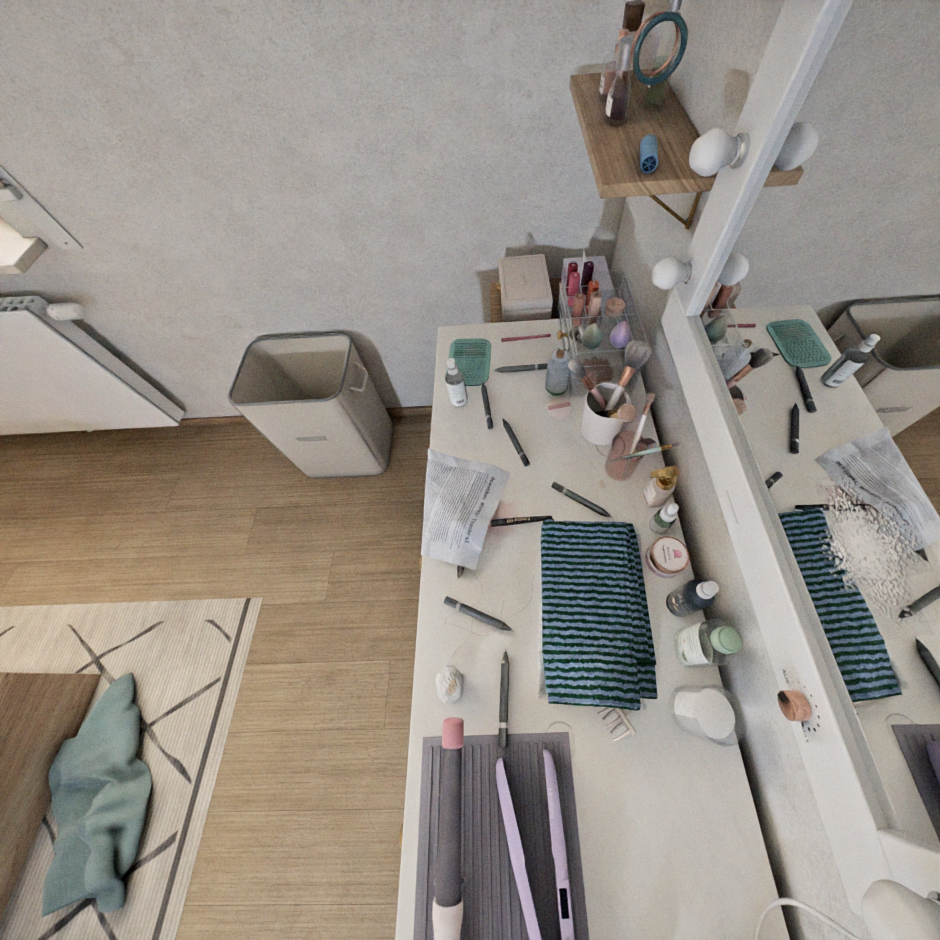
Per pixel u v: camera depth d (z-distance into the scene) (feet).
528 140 3.021
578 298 2.595
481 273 3.994
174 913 3.483
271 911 3.467
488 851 1.732
